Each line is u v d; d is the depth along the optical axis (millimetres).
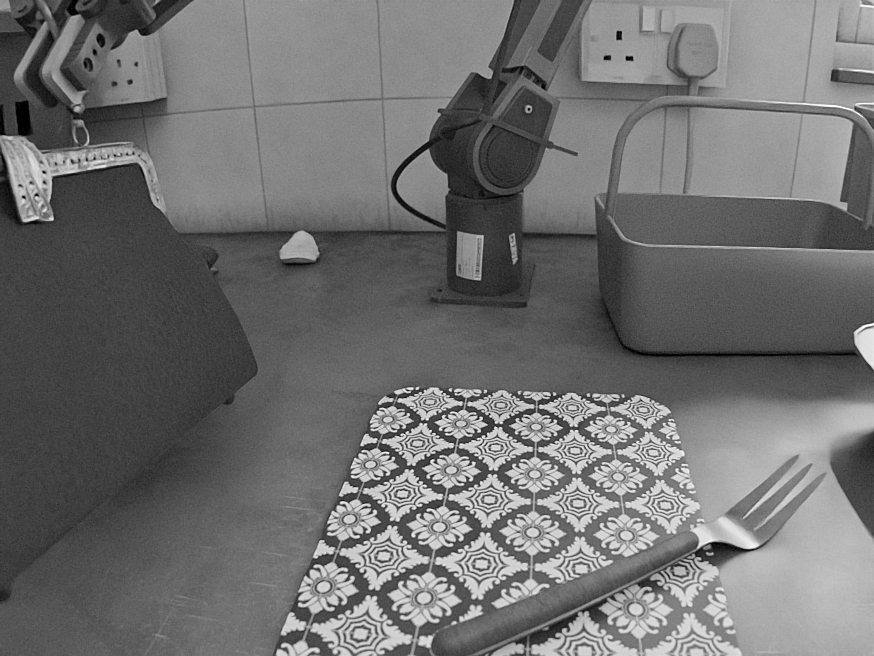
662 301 399
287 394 391
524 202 678
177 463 325
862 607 219
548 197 672
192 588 244
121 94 639
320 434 351
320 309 513
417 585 246
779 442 326
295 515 288
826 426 336
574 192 665
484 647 206
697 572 243
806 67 570
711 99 402
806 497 260
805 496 261
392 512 287
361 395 389
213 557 261
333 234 710
